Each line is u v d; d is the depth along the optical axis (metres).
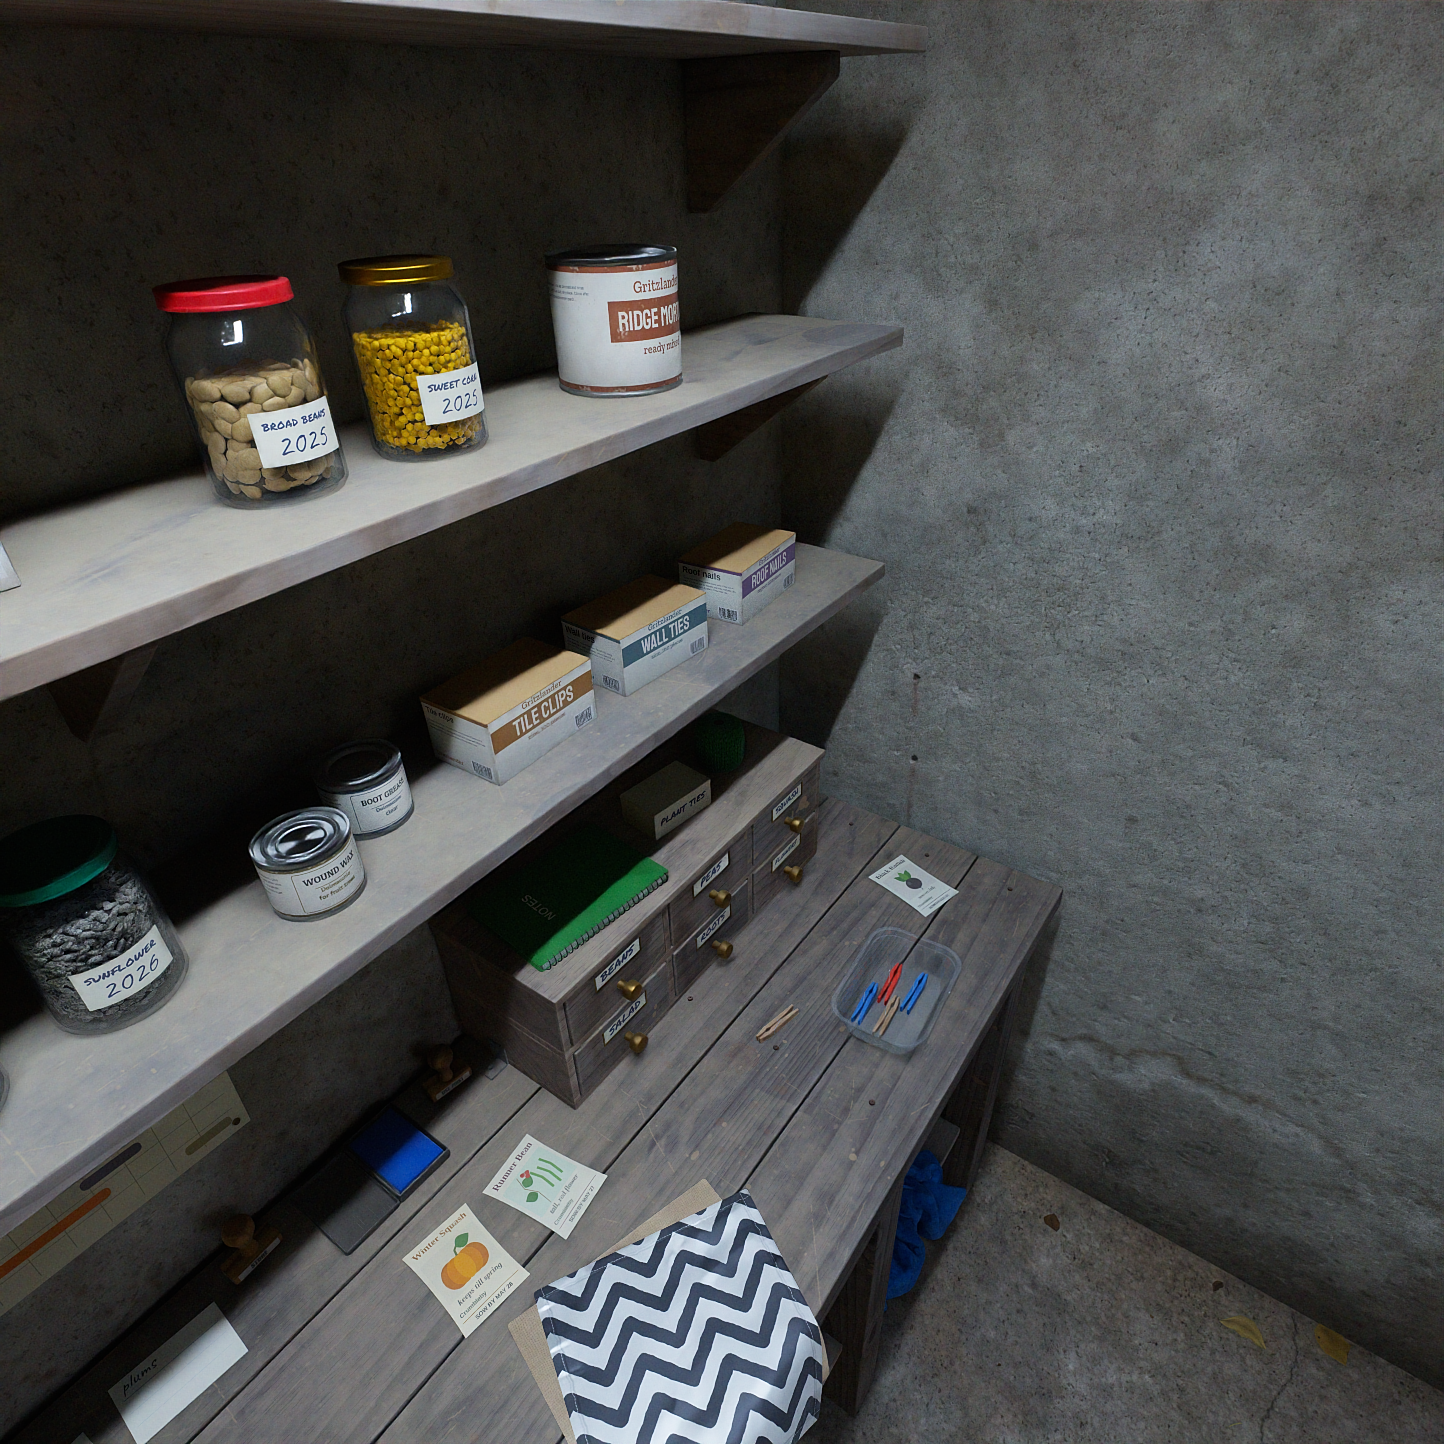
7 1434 0.872
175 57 0.643
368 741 0.861
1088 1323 1.666
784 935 1.371
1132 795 1.373
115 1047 0.650
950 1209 1.649
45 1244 0.841
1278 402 1.031
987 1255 1.769
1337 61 0.874
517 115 0.877
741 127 1.017
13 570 0.533
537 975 1.043
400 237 0.820
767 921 1.396
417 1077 1.200
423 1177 1.056
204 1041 0.653
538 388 0.917
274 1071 1.000
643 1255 0.987
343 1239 1.006
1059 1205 1.847
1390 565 1.043
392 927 0.747
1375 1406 1.552
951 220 1.141
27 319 0.621
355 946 0.726
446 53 0.801
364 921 0.748
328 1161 1.086
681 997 1.278
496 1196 1.042
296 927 0.744
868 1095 1.144
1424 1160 1.377
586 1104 1.142
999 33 1.021
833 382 1.340
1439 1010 1.254
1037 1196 1.863
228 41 0.665
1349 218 0.922
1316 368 0.996
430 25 0.617
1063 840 1.485
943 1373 1.605
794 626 1.168
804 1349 0.911
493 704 0.883
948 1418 1.549
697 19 0.711
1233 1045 1.481
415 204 0.821
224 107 0.676
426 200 0.829
